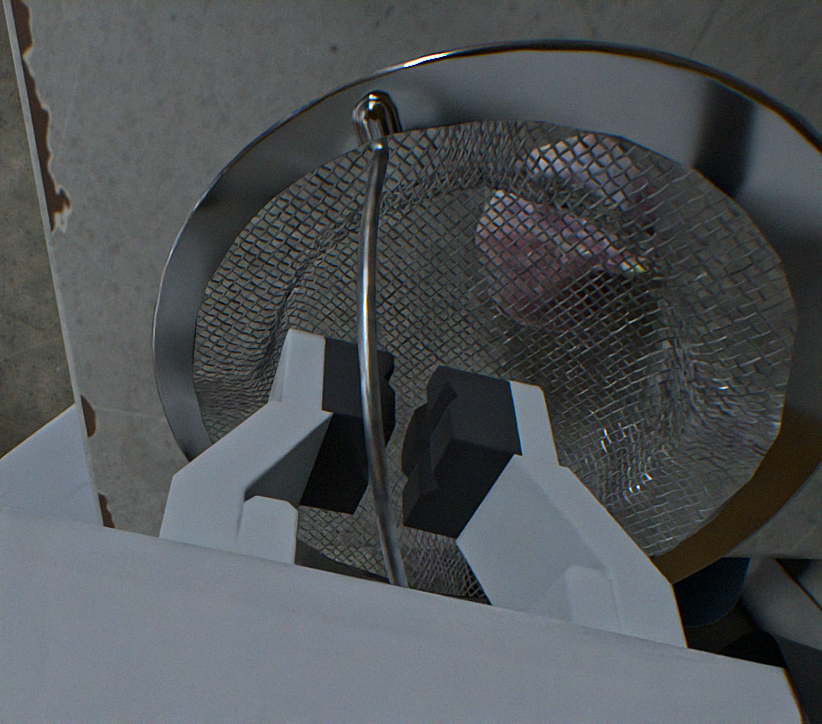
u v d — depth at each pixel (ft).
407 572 3.611
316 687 0.191
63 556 0.204
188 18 0.770
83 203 0.910
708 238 0.756
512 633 0.209
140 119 0.839
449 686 0.195
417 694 0.193
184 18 0.771
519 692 0.197
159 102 0.824
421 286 0.864
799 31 0.661
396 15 0.723
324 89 0.776
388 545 0.291
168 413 0.484
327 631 0.200
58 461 1.339
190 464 0.262
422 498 0.324
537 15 0.695
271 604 0.203
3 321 4.165
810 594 2.561
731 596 2.499
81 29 0.801
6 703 0.180
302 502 0.339
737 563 2.454
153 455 1.082
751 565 2.982
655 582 0.258
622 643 0.213
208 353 0.979
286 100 0.791
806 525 0.887
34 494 1.391
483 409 0.304
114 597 0.198
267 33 0.760
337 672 0.194
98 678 0.186
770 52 0.671
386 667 0.196
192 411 0.475
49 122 0.864
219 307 0.941
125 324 0.985
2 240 3.905
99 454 1.104
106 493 1.137
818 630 2.489
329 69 0.764
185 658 0.191
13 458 1.360
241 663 0.192
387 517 0.286
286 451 0.272
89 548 0.208
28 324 4.139
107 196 0.898
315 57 0.761
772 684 0.211
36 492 1.387
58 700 0.182
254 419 0.281
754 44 0.671
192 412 0.476
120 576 0.202
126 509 1.143
